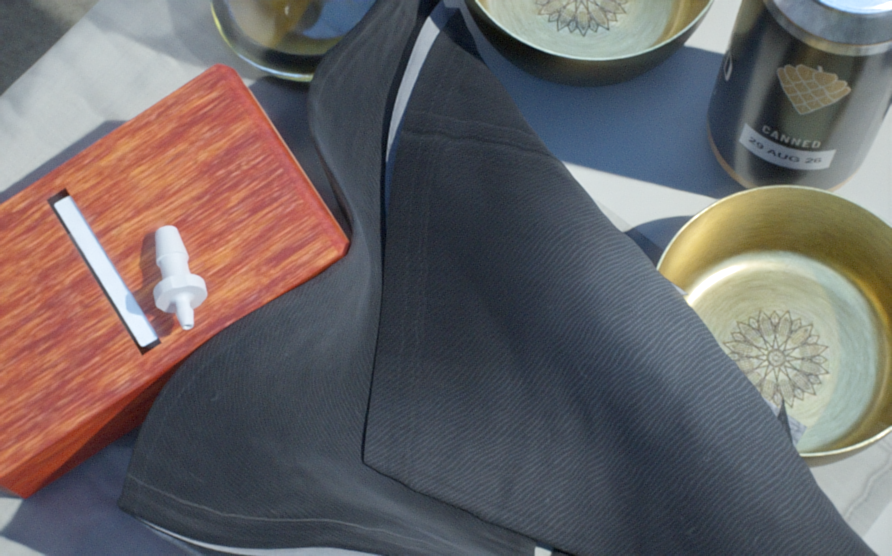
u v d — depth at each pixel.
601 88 1.001
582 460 0.919
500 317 0.937
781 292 0.966
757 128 0.928
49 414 0.890
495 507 0.920
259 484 0.878
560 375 0.922
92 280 0.901
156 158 0.910
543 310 0.924
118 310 0.954
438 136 0.960
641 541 0.907
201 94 0.913
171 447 0.873
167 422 0.876
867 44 0.850
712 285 0.966
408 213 0.957
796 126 0.911
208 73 0.915
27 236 0.910
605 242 0.919
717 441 0.881
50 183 0.914
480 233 0.942
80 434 0.896
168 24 1.004
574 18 1.011
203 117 0.911
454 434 0.932
